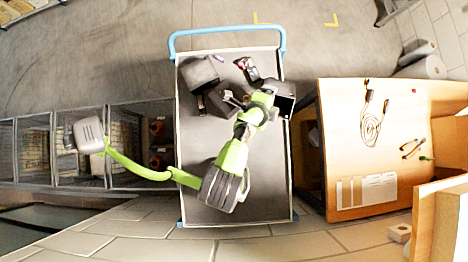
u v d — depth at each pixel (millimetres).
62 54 1865
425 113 878
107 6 1894
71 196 1750
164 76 1817
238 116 506
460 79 1172
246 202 873
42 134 1516
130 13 1877
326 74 1794
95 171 1556
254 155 887
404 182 855
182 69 841
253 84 910
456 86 885
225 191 327
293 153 1510
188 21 1854
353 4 1847
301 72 1799
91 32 1874
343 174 865
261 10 1850
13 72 1873
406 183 854
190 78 838
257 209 870
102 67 1839
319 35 1823
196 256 683
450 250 283
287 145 880
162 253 701
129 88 1816
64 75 1845
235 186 331
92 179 1599
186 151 893
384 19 1668
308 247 691
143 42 1848
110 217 1108
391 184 850
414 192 365
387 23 1828
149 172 592
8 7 1587
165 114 1715
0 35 1932
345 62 1800
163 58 1830
